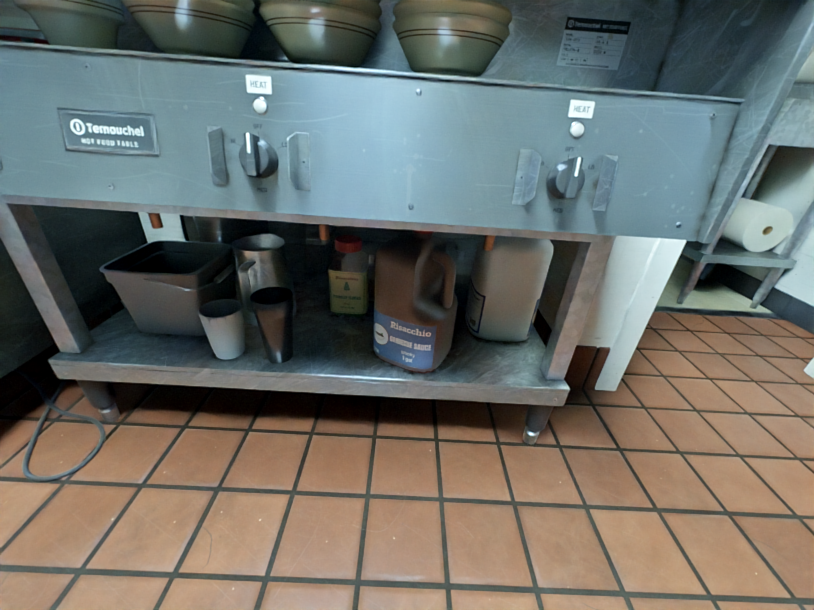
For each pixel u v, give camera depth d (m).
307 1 0.358
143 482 0.715
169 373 0.719
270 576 0.588
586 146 0.395
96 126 0.384
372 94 0.378
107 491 0.693
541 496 0.744
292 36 0.388
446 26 0.370
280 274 0.831
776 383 1.144
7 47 0.363
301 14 0.366
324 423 0.877
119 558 0.595
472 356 0.808
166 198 0.411
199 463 0.759
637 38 0.493
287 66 0.367
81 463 0.731
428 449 0.829
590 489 0.766
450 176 0.405
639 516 0.720
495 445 0.853
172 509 0.671
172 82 0.373
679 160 0.400
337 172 0.403
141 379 0.727
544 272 0.780
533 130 0.389
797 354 1.309
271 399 0.936
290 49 0.403
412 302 0.662
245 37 0.434
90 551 0.601
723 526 0.713
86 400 0.891
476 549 0.644
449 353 0.813
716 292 1.774
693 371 1.171
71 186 0.407
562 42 0.496
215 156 0.379
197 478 0.729
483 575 0.608
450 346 0.805
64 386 0.928
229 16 0.394
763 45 0.362
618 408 0.993
